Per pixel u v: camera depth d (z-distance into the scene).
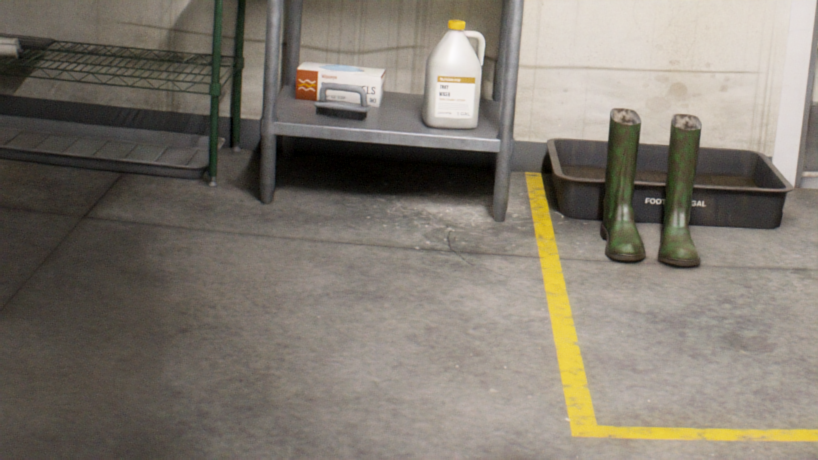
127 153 3.807
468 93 3.658
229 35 4.018
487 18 4.127
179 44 3.998
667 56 4.224
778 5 4.253
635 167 3.542
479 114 3.886
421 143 3.571
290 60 3.971
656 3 4.196
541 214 3.757
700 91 4.255
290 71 3.975
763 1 4.244
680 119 3.622
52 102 3.954
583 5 4.165
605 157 4.183
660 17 4.204
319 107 3.660
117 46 3.942
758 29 4.254
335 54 4.074
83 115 3.975
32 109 3.947
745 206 3.803
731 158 4.244
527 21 4.146
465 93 3.655
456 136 3.587
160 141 3.965
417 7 4.092
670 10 4.206
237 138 4.024
